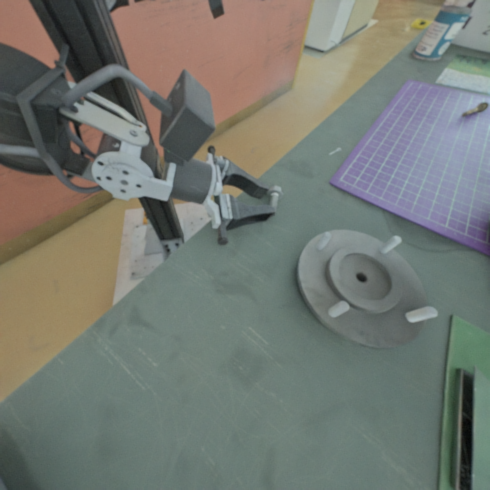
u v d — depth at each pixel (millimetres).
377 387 217
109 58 262
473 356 237
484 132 501
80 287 1057
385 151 448
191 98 174
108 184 213
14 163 198
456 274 296
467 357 236
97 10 232
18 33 776
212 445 187
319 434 195
